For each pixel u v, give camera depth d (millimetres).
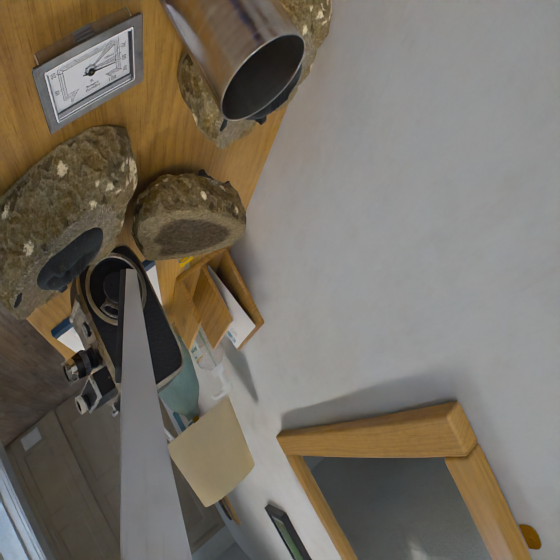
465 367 380
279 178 534
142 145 321
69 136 252
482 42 242
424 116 309
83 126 255
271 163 535
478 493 394
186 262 638
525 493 366
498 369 344
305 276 582
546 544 362
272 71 212
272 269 666
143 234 359
